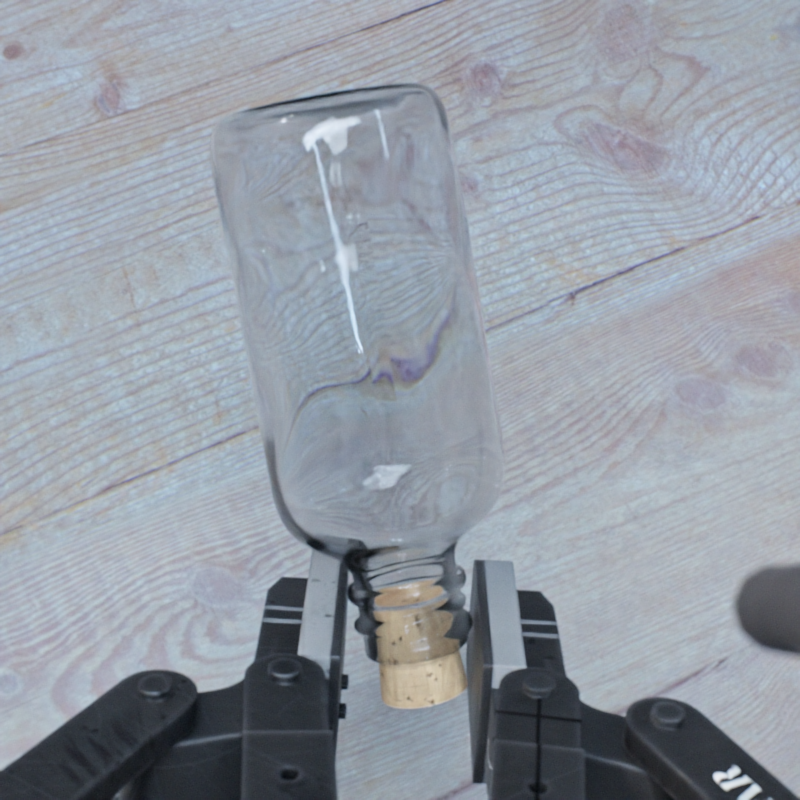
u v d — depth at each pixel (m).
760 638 0.085
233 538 0.364
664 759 0.199
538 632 0.237
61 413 0.375
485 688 0.222
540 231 0.409
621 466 0.381
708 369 0.395
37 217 0.398
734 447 0.386
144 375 0.381
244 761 0.185
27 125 0.411
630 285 0.404
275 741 0.189
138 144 0.411
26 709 0.343
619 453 0.382
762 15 0.448
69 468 0.369
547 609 0.244
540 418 0.385
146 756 0.197
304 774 0.183
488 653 0.223
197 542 0.363
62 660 0.348
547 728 0.204
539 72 0.432
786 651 0.083
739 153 0.426
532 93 0.429
